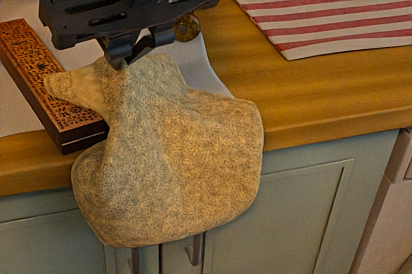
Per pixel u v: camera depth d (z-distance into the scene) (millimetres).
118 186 536
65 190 605
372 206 834
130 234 578
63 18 429
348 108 640
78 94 555
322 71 698
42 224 628
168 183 569
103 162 524
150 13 453
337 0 847
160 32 495
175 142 572
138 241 591
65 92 561
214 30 767
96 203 544
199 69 689
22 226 617
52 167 551
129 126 532
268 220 745
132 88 540
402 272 933
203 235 725
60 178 563
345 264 877
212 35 756
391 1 852
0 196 556
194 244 678
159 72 609
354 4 839
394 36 766
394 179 768
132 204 553
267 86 668
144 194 555
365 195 772
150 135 552
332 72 697
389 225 848
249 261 794
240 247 766
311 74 692
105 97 553
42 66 624
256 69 696
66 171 560
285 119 620
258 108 633
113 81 556
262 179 683
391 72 703
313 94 659
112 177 527
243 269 803
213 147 577
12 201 593
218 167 583
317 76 689
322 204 757
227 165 583
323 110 635
